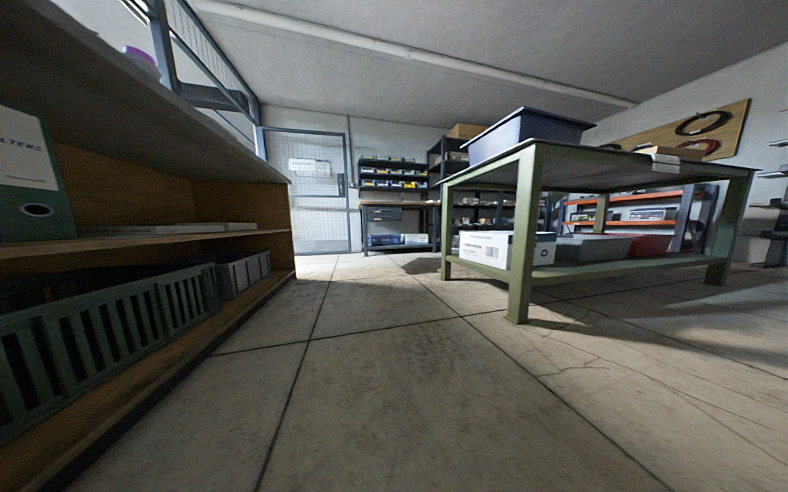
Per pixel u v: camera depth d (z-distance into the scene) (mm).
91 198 611
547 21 1193
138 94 352
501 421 325
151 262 783
